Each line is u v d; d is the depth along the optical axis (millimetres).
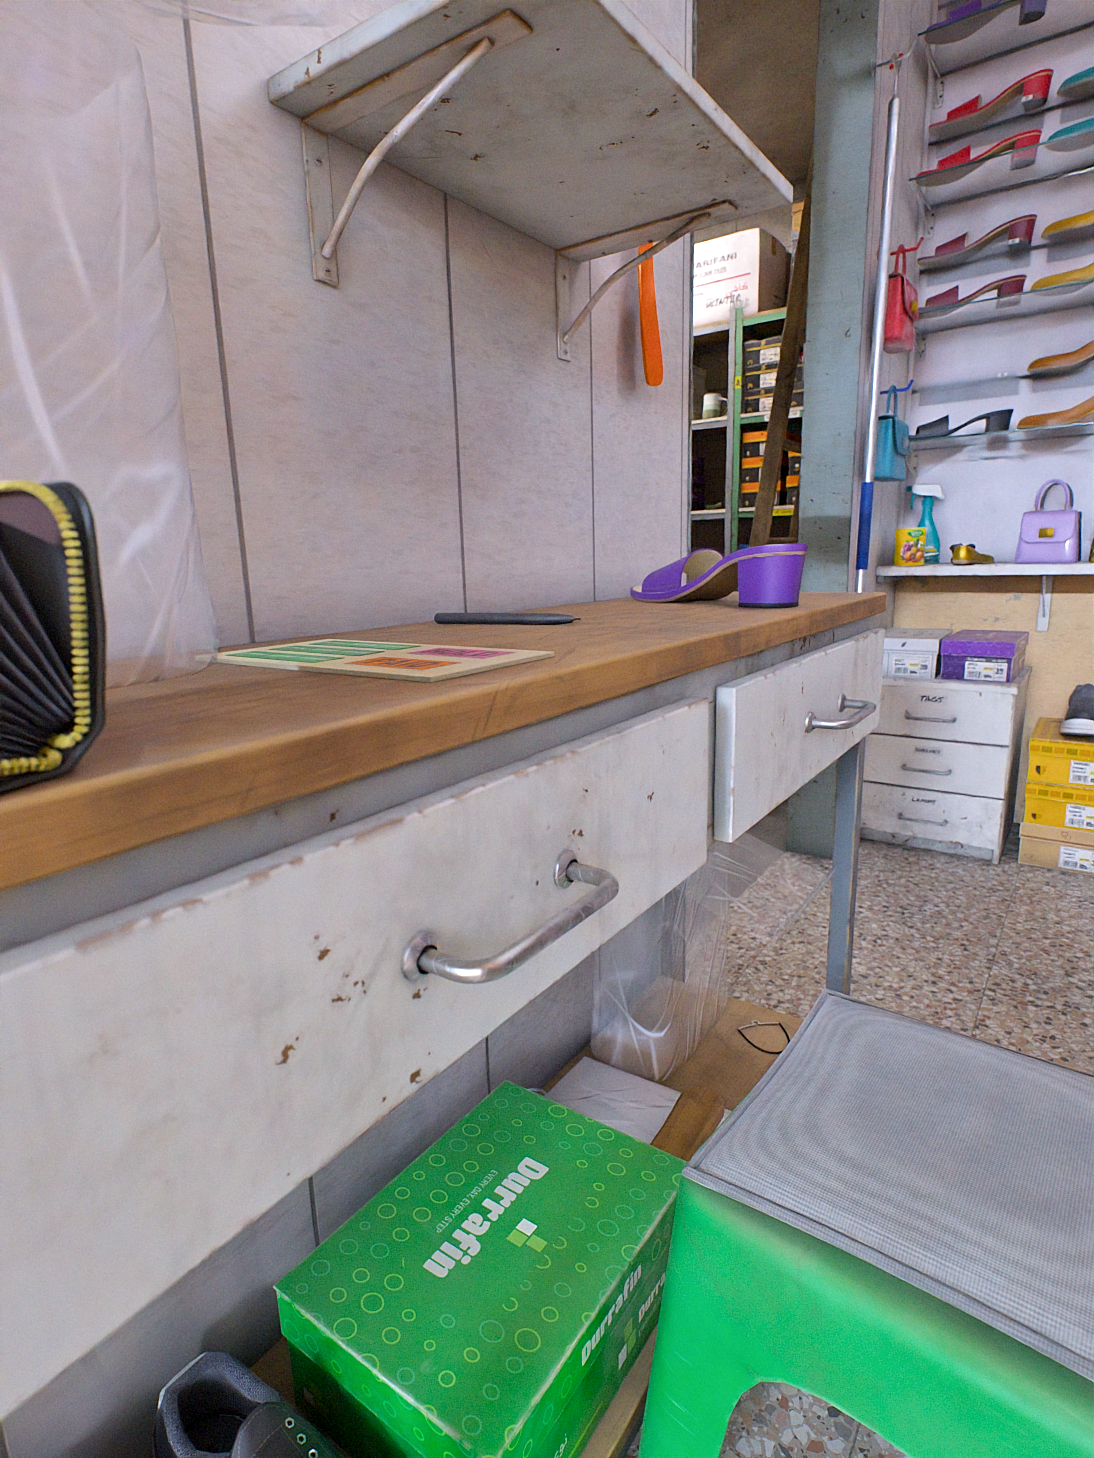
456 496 774
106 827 224
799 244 2085
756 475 3929
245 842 276
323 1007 290
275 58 571
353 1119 309
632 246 857
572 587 957
